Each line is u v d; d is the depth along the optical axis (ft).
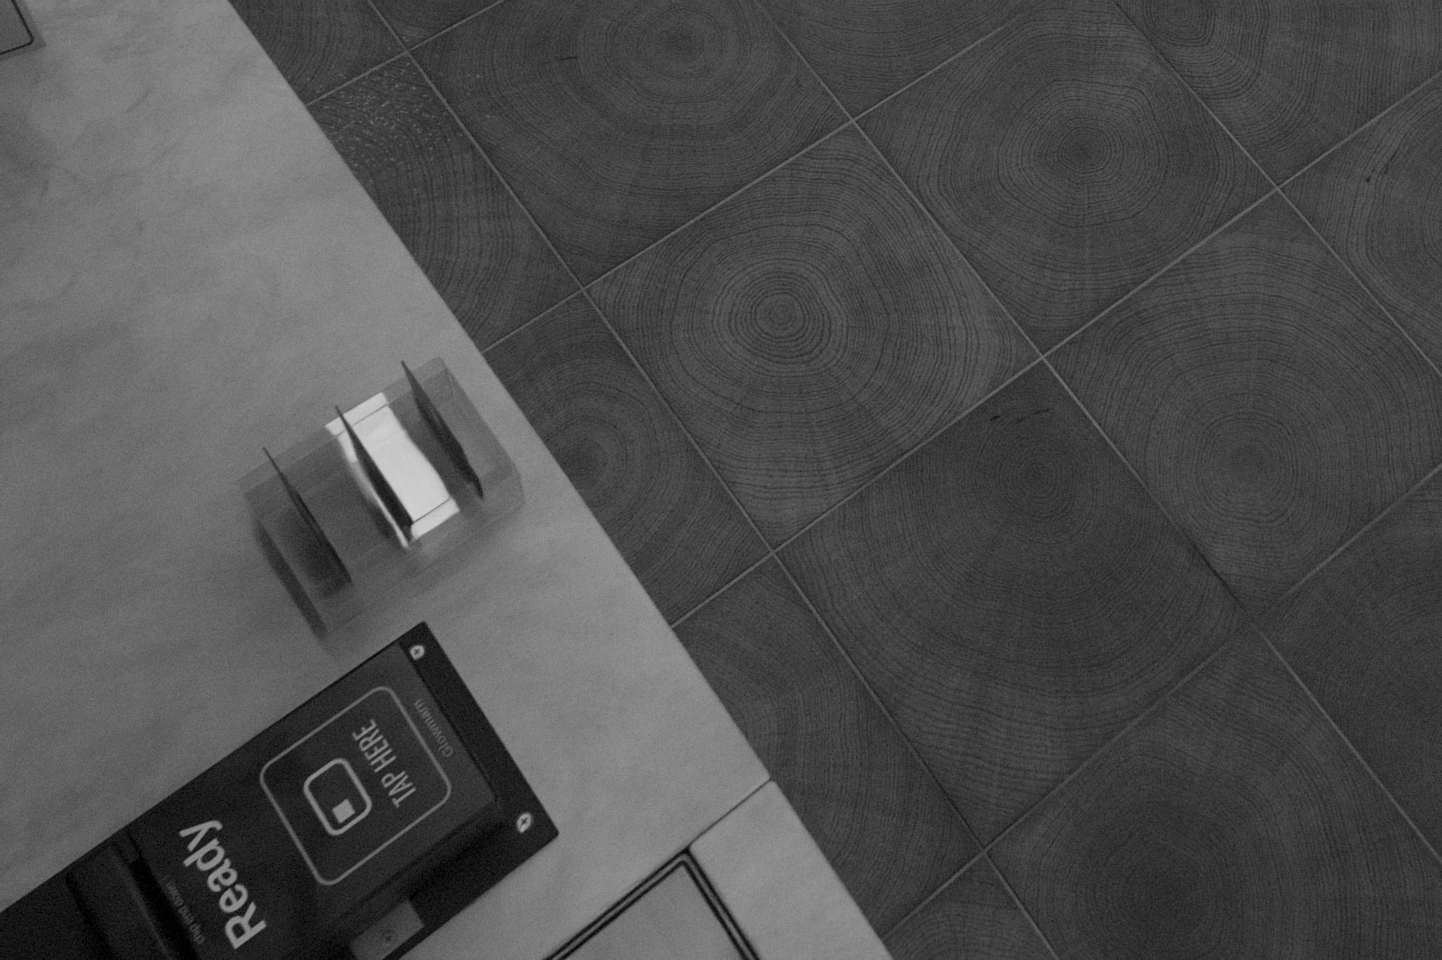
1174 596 6.734
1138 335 7.154
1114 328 7.154
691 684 3.534
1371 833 6.474
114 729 3.389
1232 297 7.276
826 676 6.460
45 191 3.795
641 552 6.561
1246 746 6.542
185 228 3.796
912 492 6.774
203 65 3.954
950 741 6.420
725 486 6.703
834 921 3.393
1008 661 6.559
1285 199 7.496
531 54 7.345
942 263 7.179
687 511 6.642
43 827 3.313
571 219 7.065
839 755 6.355
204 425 3.632
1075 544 6.769
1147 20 7.781
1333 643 6.738
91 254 3.751
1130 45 7.717
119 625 3.462
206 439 3.621
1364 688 6.683
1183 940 6.250
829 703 6.423
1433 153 7.679
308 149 3.901
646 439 6.736
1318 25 7.880
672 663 3.546
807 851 3.436
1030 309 7.143
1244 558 6.829
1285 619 6.752
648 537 6.587
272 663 3.464
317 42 7.253
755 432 6.797
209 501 3.573
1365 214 7.513
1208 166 7.515
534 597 3.567
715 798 3.455
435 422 3.505
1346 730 6.612
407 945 3.285
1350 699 6.660
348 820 3.174
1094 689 6.557
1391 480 7.034
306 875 3.133
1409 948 6.335
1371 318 7.315
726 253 7.084
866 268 7.130
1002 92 7.541
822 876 3.422
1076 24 7.727
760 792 3.469
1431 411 7.177
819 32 7.553
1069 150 7.465
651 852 3.404
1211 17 7.828
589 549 3.617
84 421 3.610
